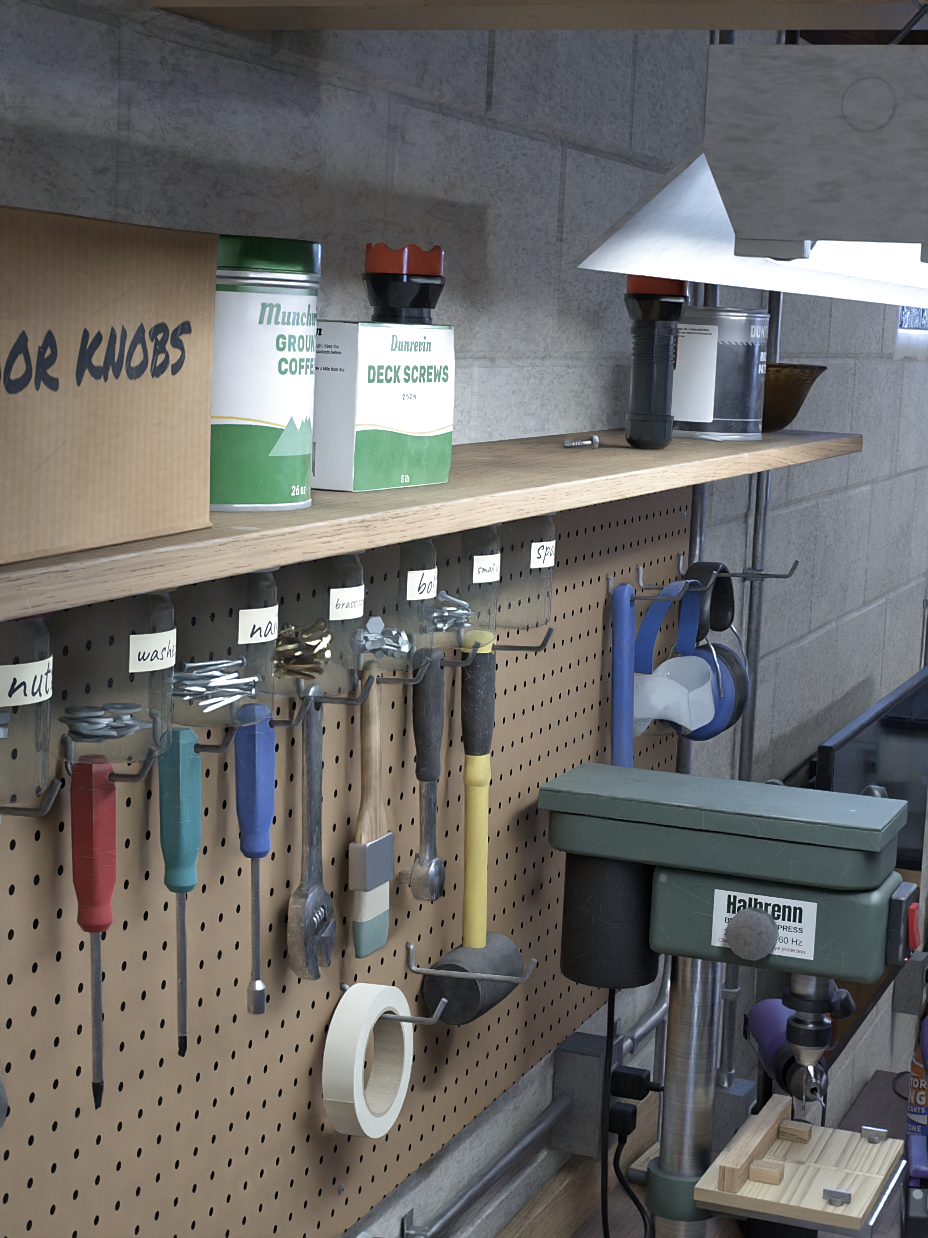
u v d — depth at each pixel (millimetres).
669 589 2266
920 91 871
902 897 1916
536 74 1971
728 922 1935
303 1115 1640
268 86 1495
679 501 2440
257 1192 1577
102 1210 1368
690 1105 2012
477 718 1825
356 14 1334
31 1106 1278
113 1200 1379
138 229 973
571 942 2020
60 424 920
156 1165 1429
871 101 878
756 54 892
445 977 1822
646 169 2301
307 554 1116
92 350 941
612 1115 2287
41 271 893
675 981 2008
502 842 1997
